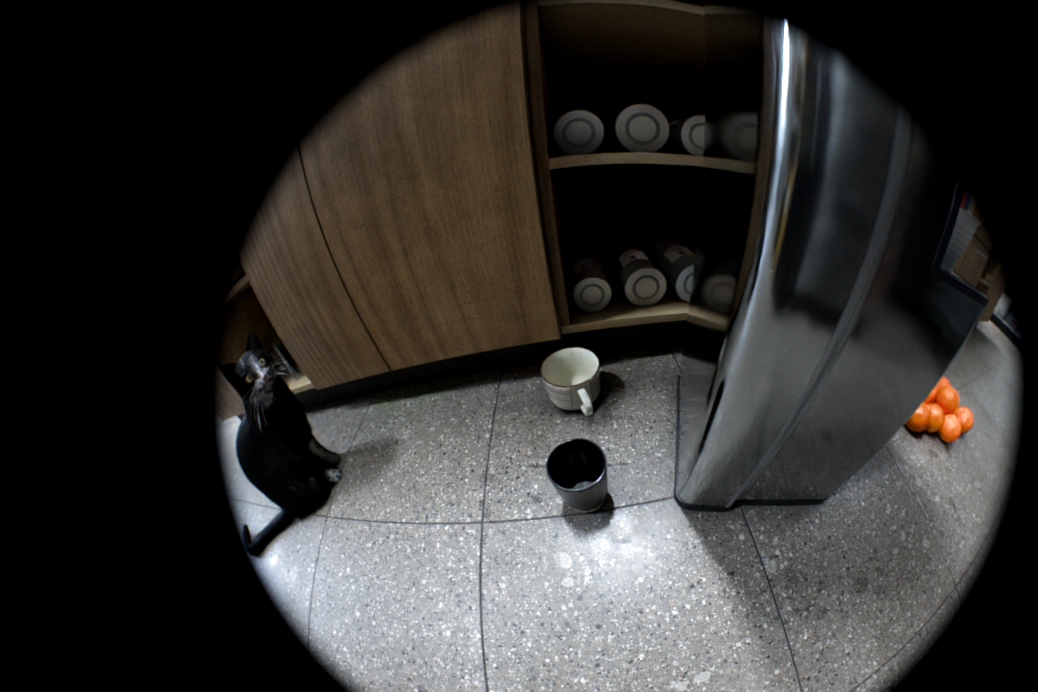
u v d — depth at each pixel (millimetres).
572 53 294
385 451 456
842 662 183
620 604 295
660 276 523
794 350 168
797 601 268
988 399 466
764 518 364
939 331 131
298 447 296
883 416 210
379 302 375
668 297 594
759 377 191
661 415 515
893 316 139
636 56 322
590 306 546
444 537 349
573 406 500
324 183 196
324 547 288
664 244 623
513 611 283
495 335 486
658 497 403
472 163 274
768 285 143
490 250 375
